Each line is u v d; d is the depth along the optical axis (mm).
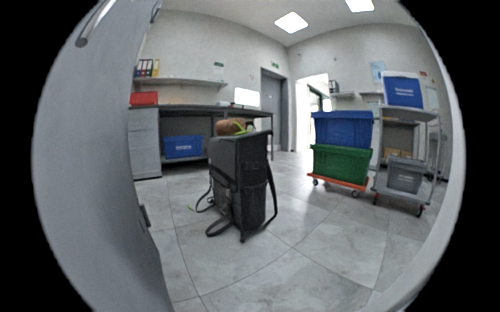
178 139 1628
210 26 1873
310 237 567
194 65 1967
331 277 304
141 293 102
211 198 1030
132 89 1353
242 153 563
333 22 1560
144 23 189
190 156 1793
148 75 1356
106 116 160
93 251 52
